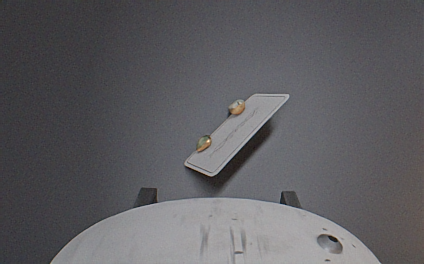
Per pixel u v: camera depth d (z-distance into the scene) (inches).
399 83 9.19
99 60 5.55
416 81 9.54
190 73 6.47
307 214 2.49
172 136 5.83
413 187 8.05
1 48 4.43
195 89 6.41
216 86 6.66
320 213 6.70
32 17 4.97
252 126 5.78
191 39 6.76
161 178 5.45
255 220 2.03
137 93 5.76
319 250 2.01
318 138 7.36
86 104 5.15
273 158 6.68
